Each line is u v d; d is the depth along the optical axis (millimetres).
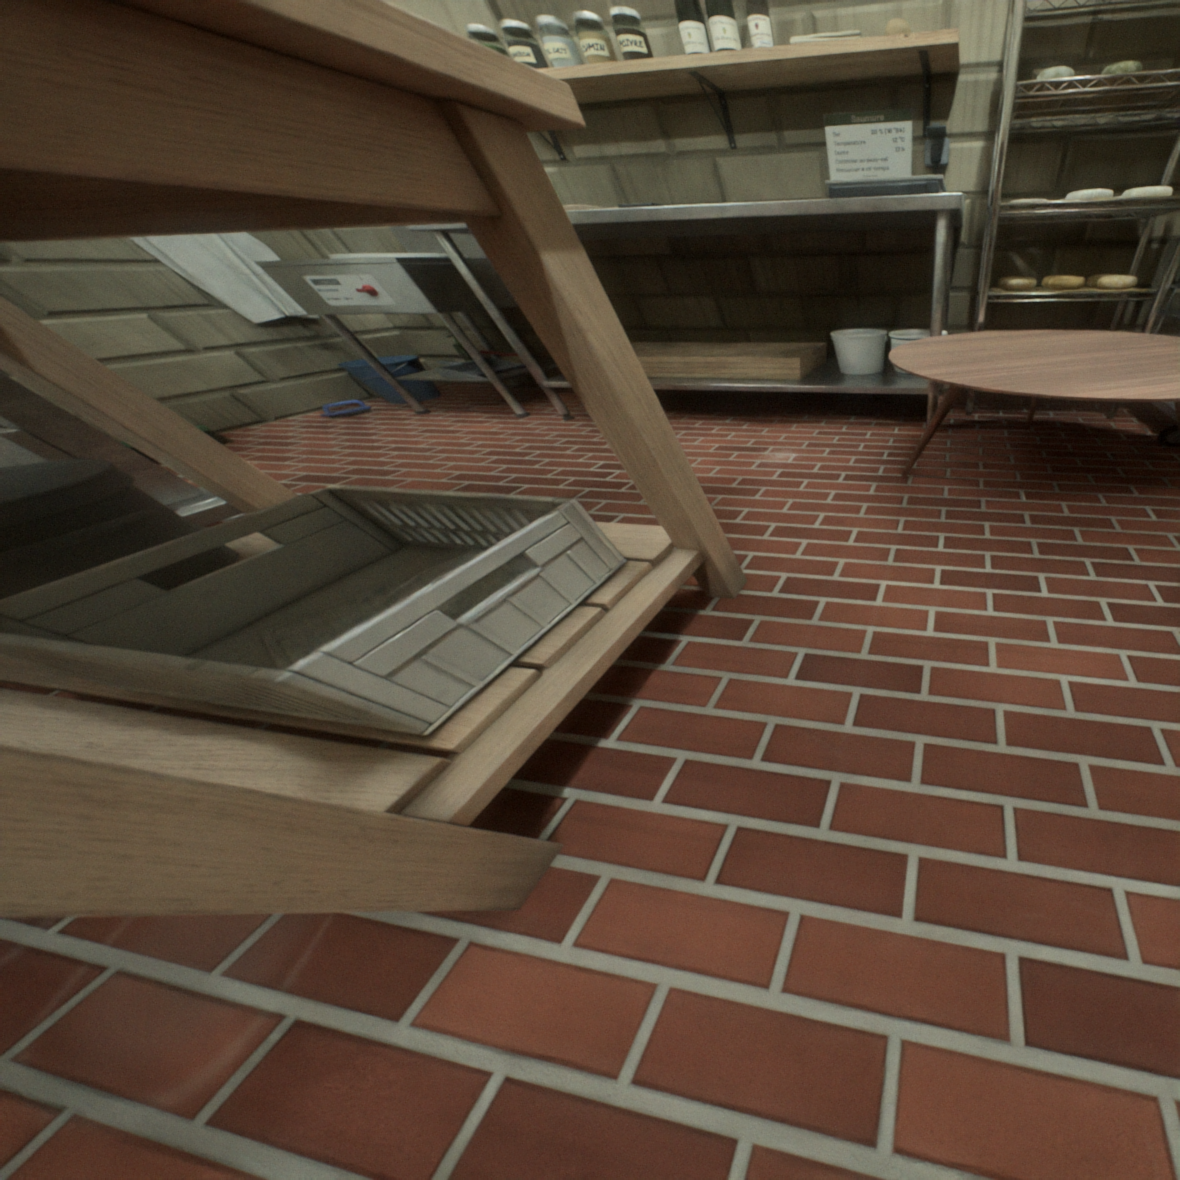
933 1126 306
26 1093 326
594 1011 357
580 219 1190
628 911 413
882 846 455
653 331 2054
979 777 514
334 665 332
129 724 424
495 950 390
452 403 2074
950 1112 311
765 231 1567
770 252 1726
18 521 475
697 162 1537
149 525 568
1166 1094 316
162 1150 304
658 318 2001
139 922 412
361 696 351
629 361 488
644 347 1825
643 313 1993
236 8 198
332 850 277
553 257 387
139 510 563
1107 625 725
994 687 623
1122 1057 331
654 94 1397
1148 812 478
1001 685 625
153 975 381
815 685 632
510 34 1356
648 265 1828
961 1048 336
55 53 179
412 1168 296
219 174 220
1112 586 811
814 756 540
